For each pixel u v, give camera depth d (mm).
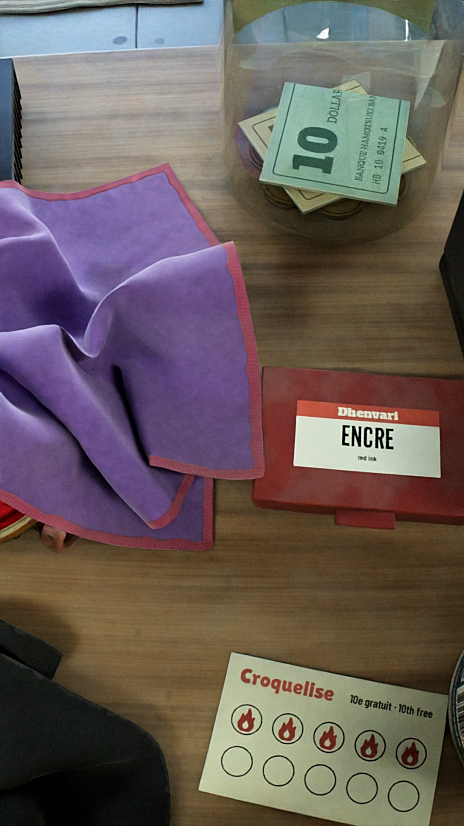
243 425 359
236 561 341
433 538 331
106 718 302
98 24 1938
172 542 348
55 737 297
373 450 342
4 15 2012
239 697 310
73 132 488
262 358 390
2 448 313
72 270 426
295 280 410
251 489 357
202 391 368
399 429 345
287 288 408
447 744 286
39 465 324
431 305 390
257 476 343
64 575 350
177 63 507
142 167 465
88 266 430
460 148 438
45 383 334
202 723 308
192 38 1862
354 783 284
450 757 283
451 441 338
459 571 321
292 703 305
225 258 350
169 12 1924
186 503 354
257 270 417
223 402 365
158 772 296
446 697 294
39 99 508
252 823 284
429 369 372
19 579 352
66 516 331
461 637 307
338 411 354
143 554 350
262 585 334
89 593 344
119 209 450
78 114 496
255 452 350
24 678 319
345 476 338
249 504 354
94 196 457
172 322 351
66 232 442
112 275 427
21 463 318
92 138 483
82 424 333
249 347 357
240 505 354
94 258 433
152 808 287
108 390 366
